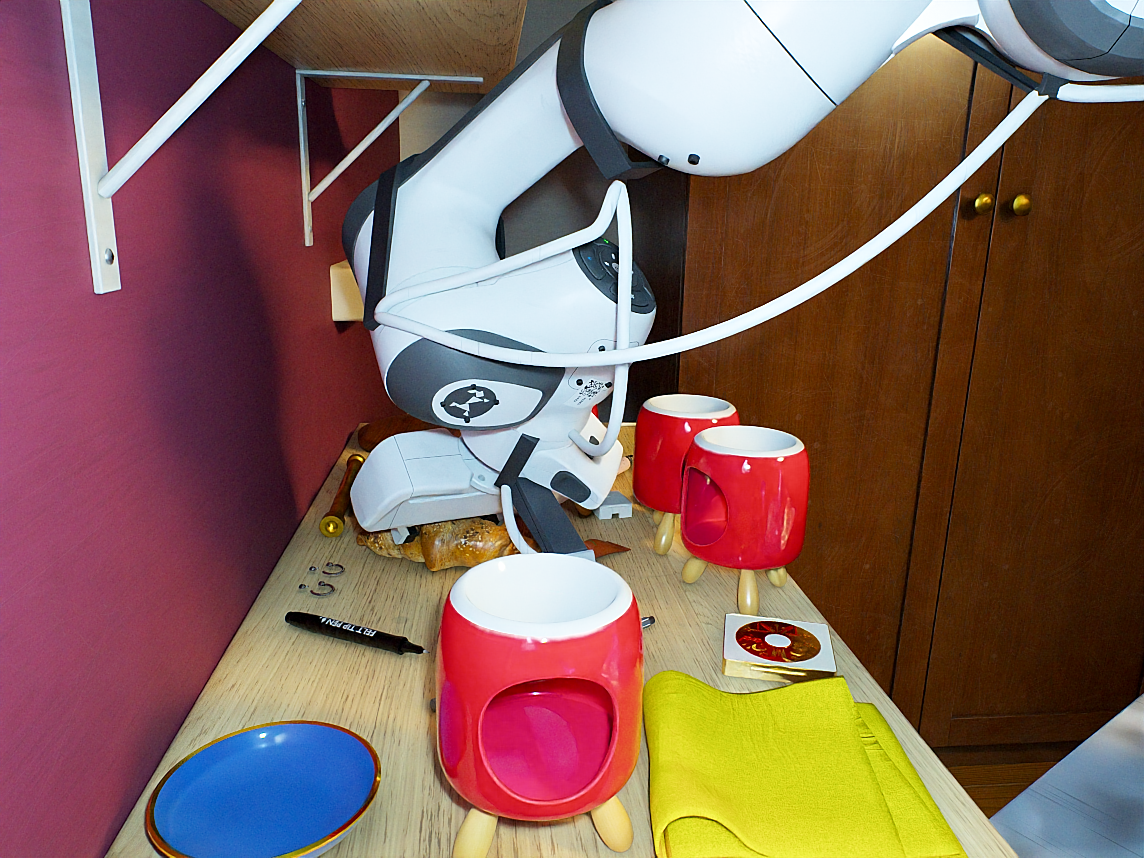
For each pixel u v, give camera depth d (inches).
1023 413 57.24
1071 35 12.42
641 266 66.32
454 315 19.37
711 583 28.36
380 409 57.54
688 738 18.49
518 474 23.89
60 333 14.48
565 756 16.20
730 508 24.92
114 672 16.54
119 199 16.80
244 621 25.00
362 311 39.91
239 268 24.92
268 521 28.16
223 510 23.37
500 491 26.10
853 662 23.60
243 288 25.32
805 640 23.73
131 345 17.36
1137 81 52.33
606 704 17.62
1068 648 62.47
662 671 21.13
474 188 21.52
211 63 22.42
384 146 60.02
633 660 14.98
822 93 15.74
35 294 13.68
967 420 56.58
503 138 20.27
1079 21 12.17
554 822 17.16
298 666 22.64
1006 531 59.41
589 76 17.38
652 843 16.66
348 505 34.72
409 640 24.14
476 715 14.41
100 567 15.95
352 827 15.96
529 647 13.99
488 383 19.86
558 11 69.21
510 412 21.08
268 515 28.16
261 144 27.37
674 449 29.24
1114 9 11.84
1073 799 20.45
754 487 24.63
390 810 17.37
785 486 24.81
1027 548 59.94
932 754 19.66
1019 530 59.50
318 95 36.61
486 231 22.22
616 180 18.20
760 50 14.98
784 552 25.38
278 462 29.52
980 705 62.93
